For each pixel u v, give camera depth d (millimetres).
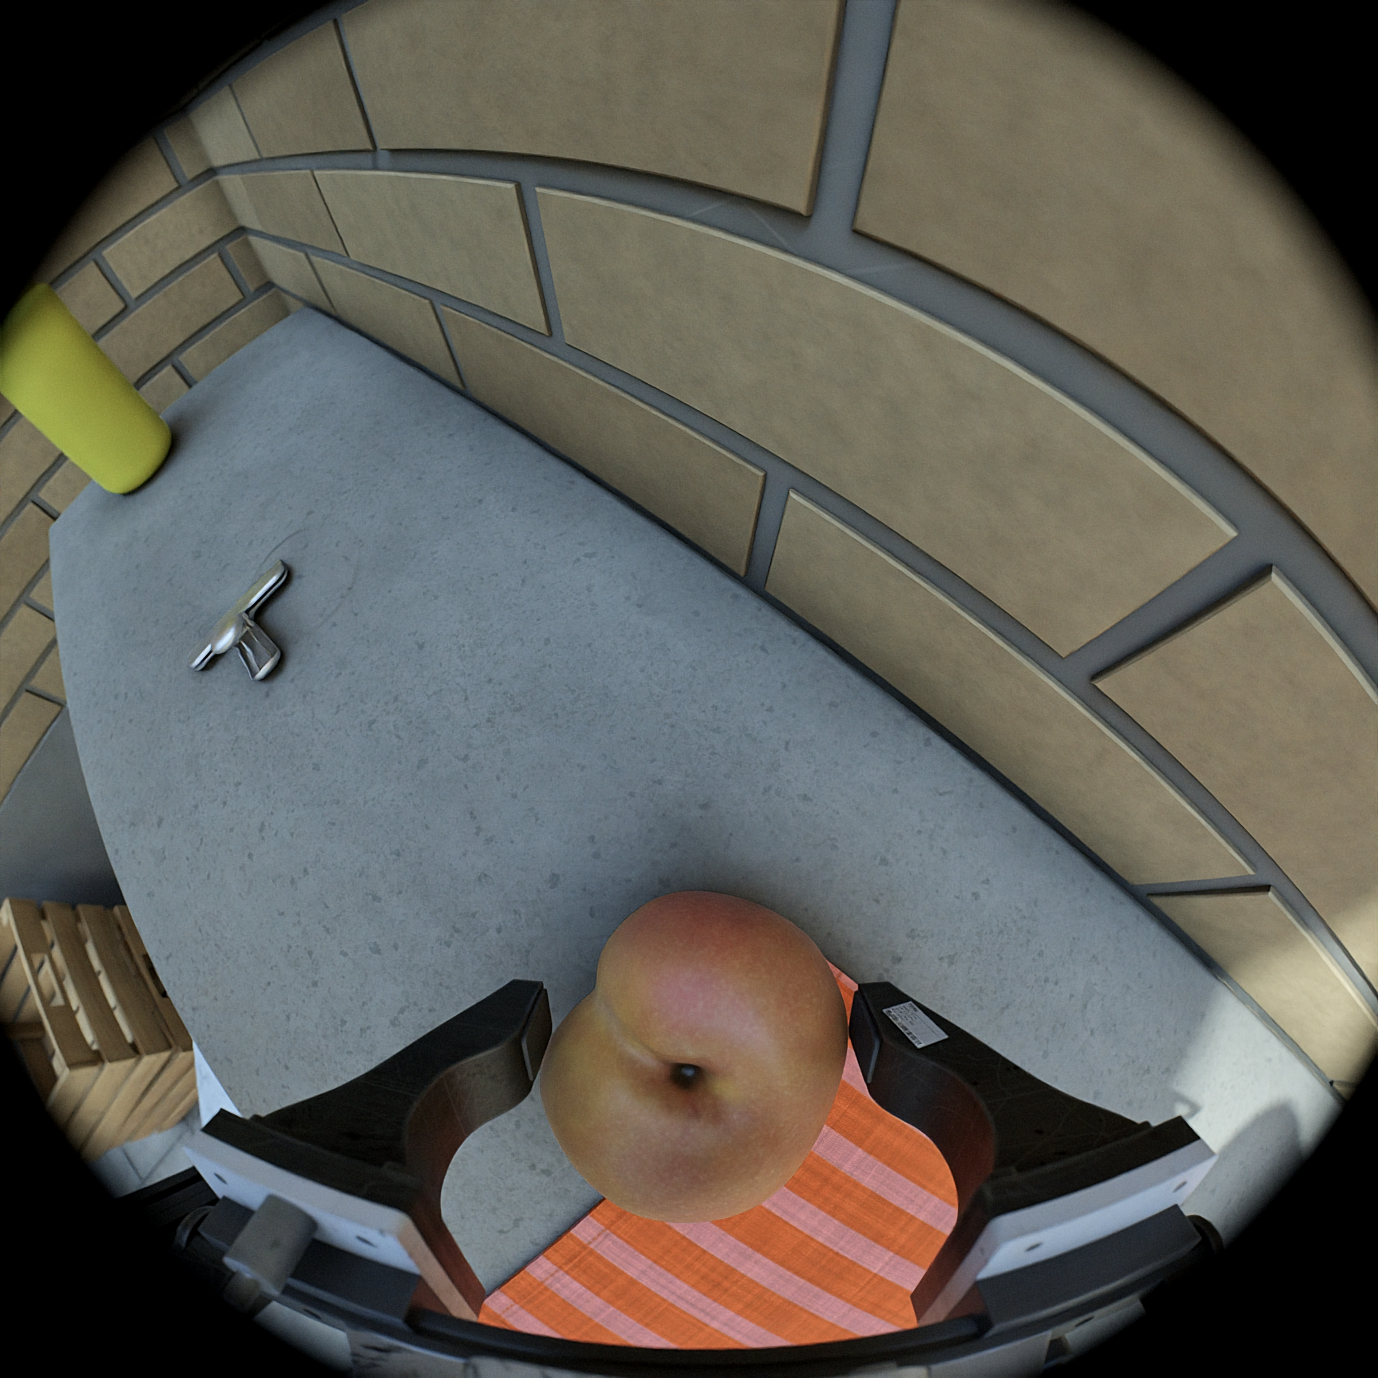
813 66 57
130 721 193
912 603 161
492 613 217
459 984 160
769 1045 94
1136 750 130
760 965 105
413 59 90
